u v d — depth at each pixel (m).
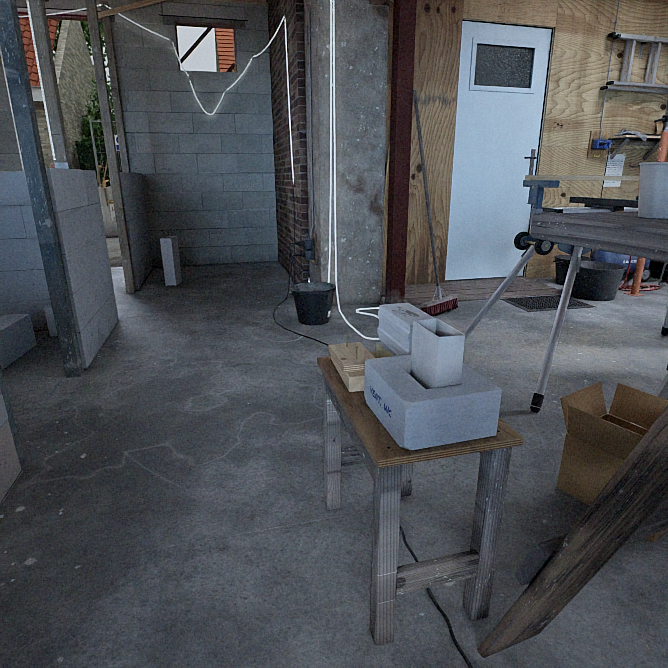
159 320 3.295
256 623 1.049
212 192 5.141
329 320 3.278
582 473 1.419
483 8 3.682
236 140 5.037
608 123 4.270
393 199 3.369
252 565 1.209
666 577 1.159
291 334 2.990
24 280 2.957
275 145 4.999
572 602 1.095
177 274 4.404
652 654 0.969
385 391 0.912
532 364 2.498
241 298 3.882
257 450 1.722
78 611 1.076
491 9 3.700
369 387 1.004
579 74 4.053
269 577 1.172
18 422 1.919
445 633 1.023
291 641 1.007
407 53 3.076
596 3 3.893
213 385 2.262
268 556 1.238
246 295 3.980
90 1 3.356
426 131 3.878
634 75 4.185
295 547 1.268
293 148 3.945
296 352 2.683
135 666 0.953
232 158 5.083
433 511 1.403
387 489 0.870
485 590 1.029
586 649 0.983
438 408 0.844
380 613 0.969
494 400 0.876
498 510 0.960
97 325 2.713
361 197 3.435
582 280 3.771
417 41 3.639
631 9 3.985
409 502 1.443
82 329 2.418
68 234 2.312
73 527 1.339
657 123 4.352
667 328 2.885
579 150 4.282
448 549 1.258
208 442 1.775
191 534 1.315
